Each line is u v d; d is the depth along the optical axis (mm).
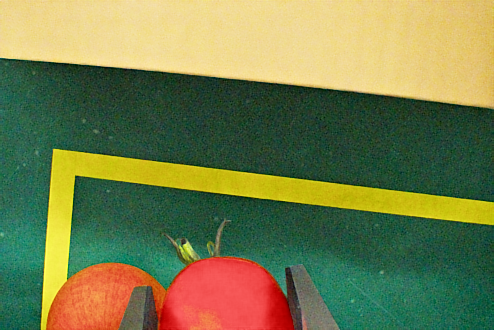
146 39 219
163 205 375
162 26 218
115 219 378
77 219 379
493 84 216
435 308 379
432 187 365
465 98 217
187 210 375
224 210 374
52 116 369
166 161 370
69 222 380
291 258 377
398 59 216
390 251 373
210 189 371
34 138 372
